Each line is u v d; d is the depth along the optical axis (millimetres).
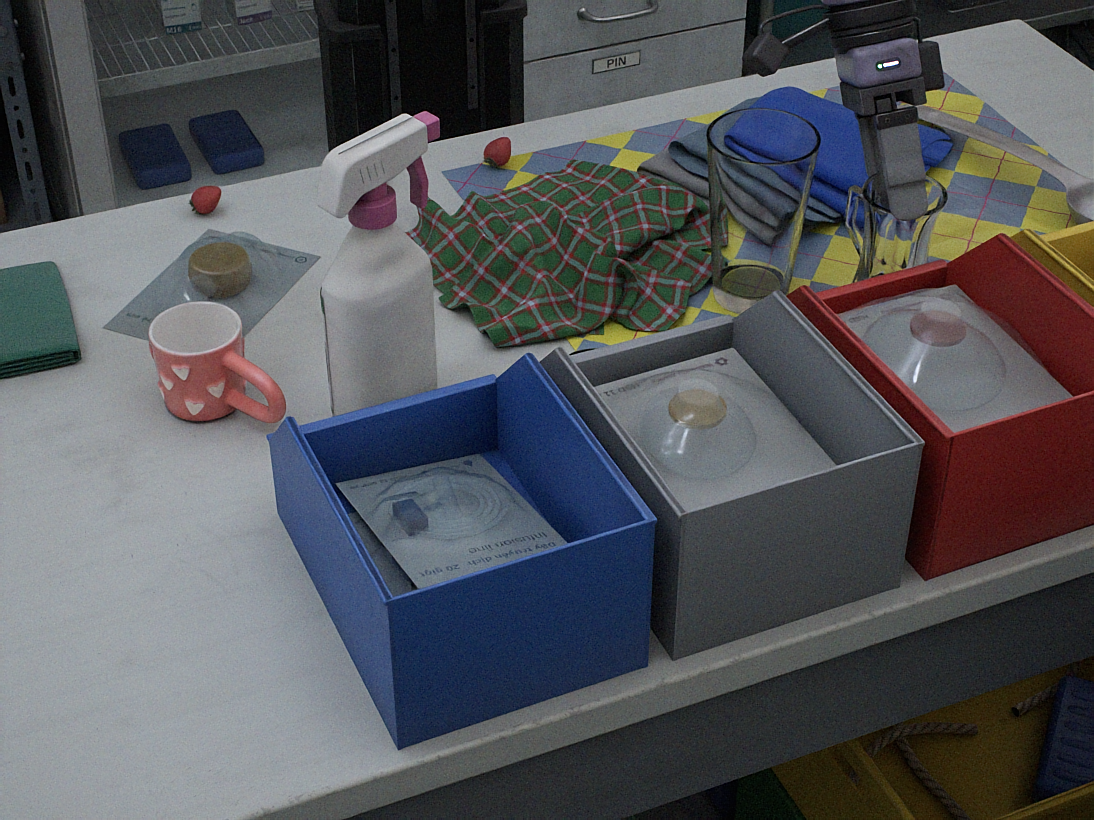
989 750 1773
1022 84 1780
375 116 2090
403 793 1113
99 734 1119
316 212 1593
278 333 1451
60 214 3133
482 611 1069
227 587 1221
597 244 1471
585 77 3101
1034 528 1244
